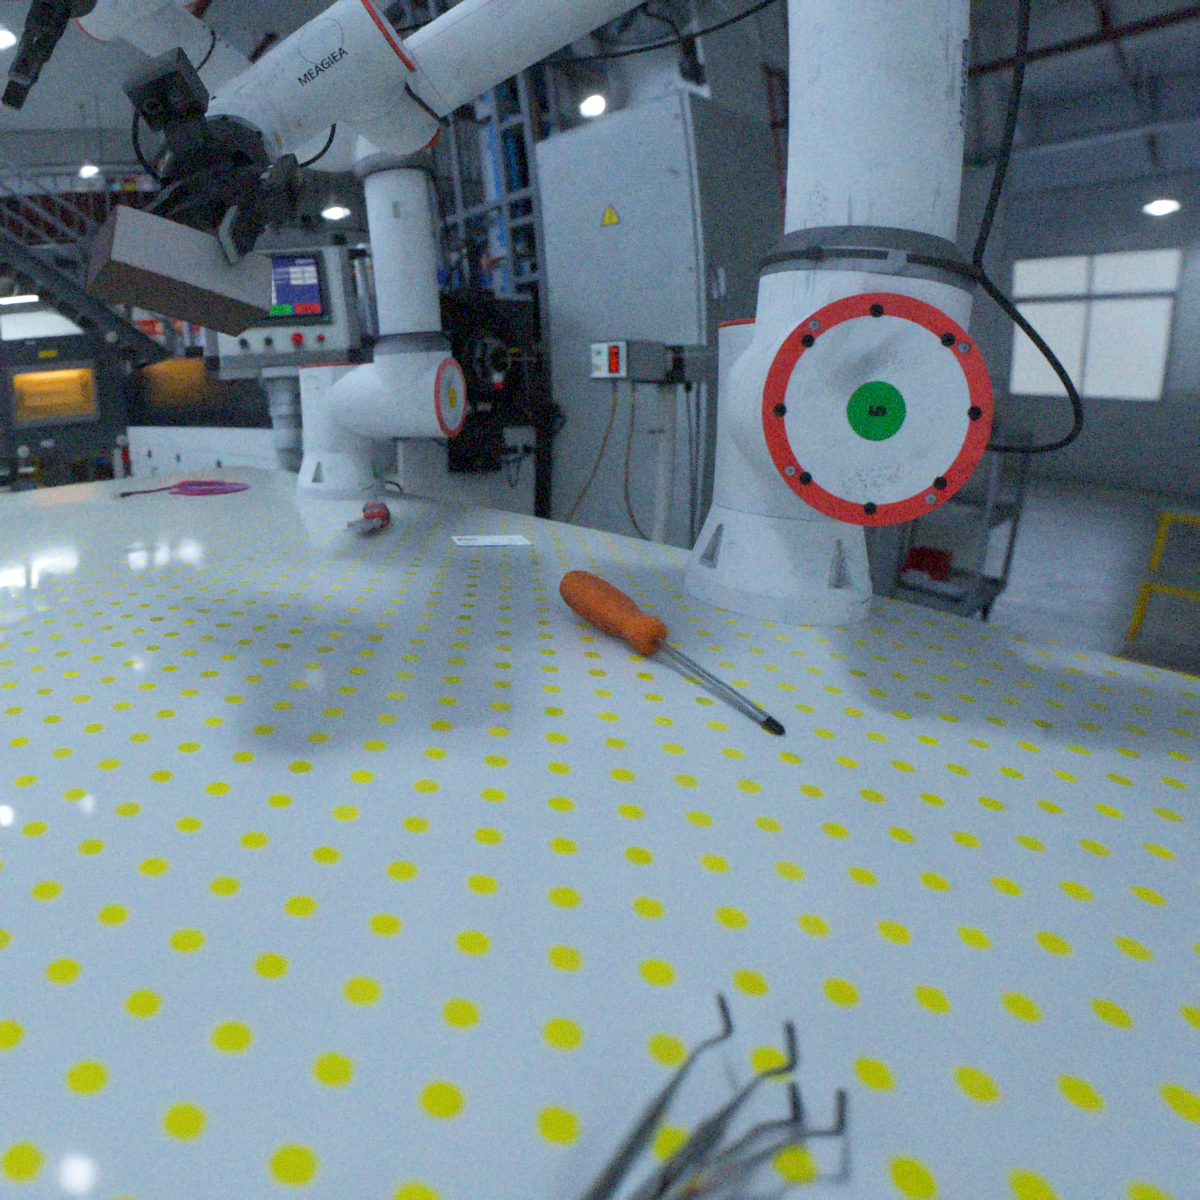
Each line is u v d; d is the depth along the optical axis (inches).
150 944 7.37
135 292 13.48
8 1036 6.11
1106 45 77.11
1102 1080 2.33
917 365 7.54
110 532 34.84
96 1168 4.59
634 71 87.64
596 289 75.32
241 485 48.47
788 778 7.91
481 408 83.89
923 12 5.74
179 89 13.53
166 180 16.27
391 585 20.81
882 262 7.54
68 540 33.77
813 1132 3.02
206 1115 5.05
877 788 7.01
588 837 7.93
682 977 5.32
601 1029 5.06
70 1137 4.91
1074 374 154.25
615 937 6.14
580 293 78.17
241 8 166.09
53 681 15.85
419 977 6.30
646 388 71.41
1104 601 58.47
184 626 18.94
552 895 7.05
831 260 8.32
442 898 7.43
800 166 8.78
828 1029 4.08
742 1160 3.08
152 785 10.96
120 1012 6.38
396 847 8.57
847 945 4.86
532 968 6.05
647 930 6.09
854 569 12.52
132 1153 4.72
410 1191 4.01
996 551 91.11
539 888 7.22
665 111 56.76
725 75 76.10
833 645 11.78
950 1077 3.09
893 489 8.34
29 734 13.21
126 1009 6.41
